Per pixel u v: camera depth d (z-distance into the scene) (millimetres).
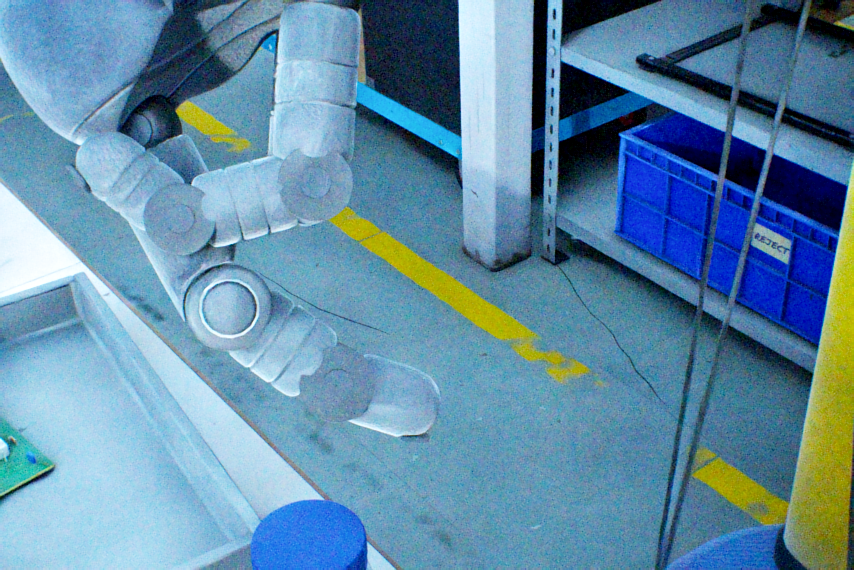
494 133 2249
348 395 380
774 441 1974
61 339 899
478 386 2119
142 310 2348
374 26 2642
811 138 1842
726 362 2152
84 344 893
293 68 362
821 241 1894
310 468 1957
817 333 1973
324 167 362
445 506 1875
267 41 3058
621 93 2698
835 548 1408
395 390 383
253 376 2164
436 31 2462
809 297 1958
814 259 1919
